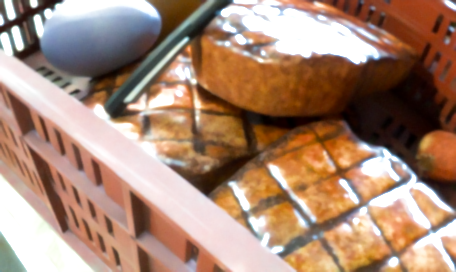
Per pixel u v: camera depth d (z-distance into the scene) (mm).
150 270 176
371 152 189
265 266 99
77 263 249
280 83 183
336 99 193
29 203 253
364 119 286
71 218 222
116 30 202
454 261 150
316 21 204
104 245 217
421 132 285
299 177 187
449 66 270
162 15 246
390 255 158
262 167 196
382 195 175
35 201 254
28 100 122
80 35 202
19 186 258
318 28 198
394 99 300
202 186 223
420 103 285
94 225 195
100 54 212
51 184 203
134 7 201
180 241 130
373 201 174
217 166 211
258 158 200
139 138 216
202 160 210
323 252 166
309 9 237
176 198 107
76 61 216
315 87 185
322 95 190
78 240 242
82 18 198
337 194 178
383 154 189
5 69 130
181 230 105
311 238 171
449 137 237
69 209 211
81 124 117
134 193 111
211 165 209
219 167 212
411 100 291
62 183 191
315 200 179
